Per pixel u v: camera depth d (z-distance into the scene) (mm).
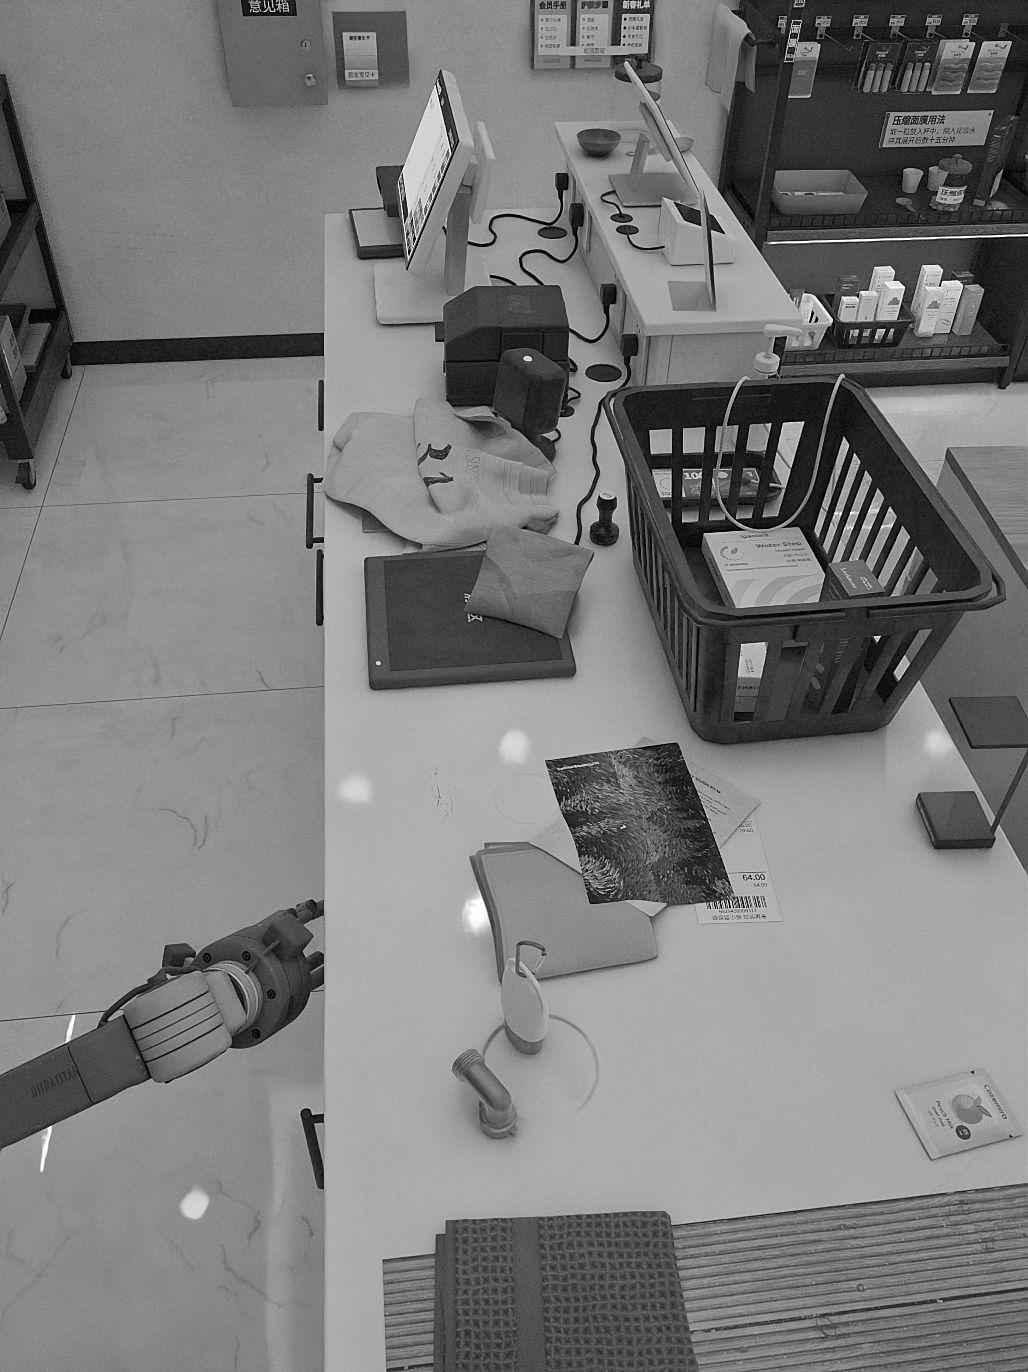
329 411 1760
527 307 1730
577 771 1221
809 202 3298
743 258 1792
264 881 2219
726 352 1678
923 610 1089
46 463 3279
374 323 1979
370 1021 1001
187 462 3296
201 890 2200
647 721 1280
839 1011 1017
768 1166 914
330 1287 842
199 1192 1782
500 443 1651
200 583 2890
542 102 3330
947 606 1092
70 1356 1612
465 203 1903
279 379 3660
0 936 2116
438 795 1194
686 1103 952
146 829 2307
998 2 3276
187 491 3189
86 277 3515
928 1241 873
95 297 3561
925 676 2059
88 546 2994
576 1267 845
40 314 3542
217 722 2532
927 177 3573
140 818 2328
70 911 2159
